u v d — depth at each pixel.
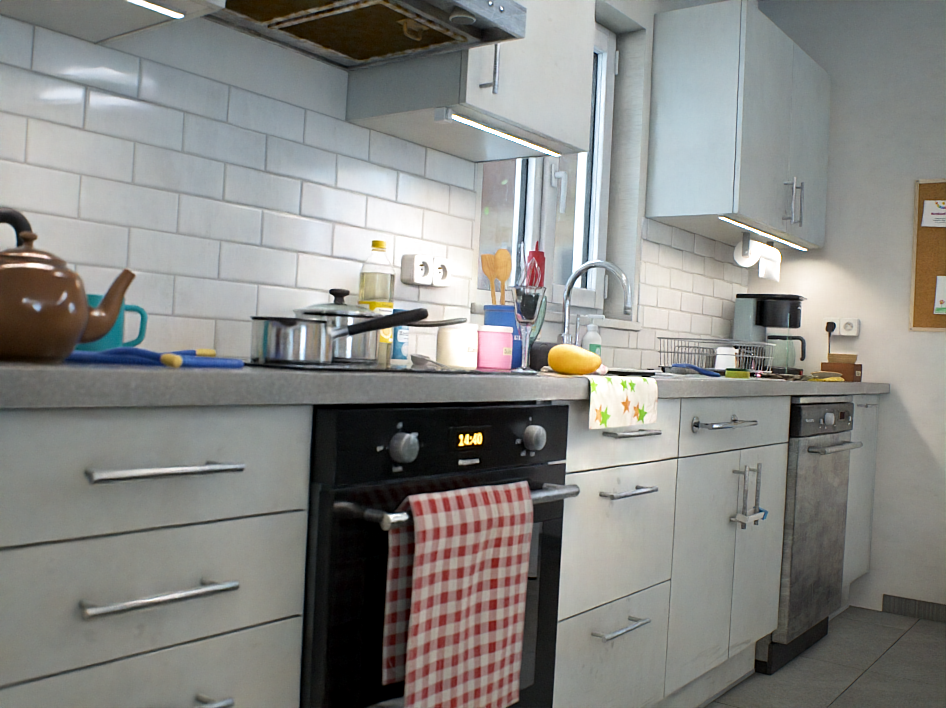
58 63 1.552
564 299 2.755
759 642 2.889
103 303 1.125
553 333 2.827
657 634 2.169
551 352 1.920
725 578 2.491
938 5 3.643
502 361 2.243
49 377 0.929
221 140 1.829
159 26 1.510
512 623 1.477
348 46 1.934
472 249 2.493
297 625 1.266
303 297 2.019
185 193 1.770
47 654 0.978
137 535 1.062
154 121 1.706
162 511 1.088
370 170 2.168
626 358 3.207
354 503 1.285
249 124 1.882
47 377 0.927
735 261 3.956
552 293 3.002
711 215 3.168
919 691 2.765
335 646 1.266
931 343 3.628
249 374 1.133
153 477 1.027
